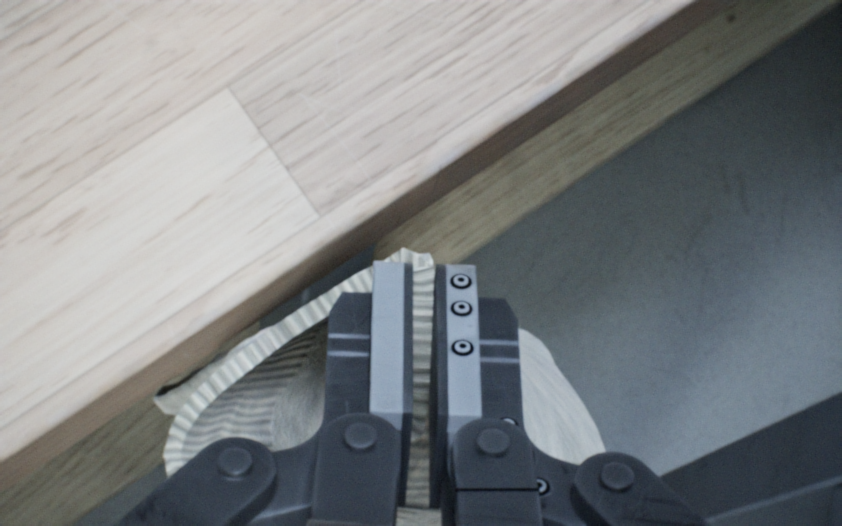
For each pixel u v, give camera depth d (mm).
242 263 453
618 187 1404
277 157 459
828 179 1419
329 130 461
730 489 752
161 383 484
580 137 1191
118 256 451
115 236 452
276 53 464
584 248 1393
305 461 283
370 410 286
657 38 494
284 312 953
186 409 341
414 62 467
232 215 455
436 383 295
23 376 443
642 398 1374
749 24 1216
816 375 1388
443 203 1175
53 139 455
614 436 1366
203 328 452
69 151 455
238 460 273
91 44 461
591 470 278
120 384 449
